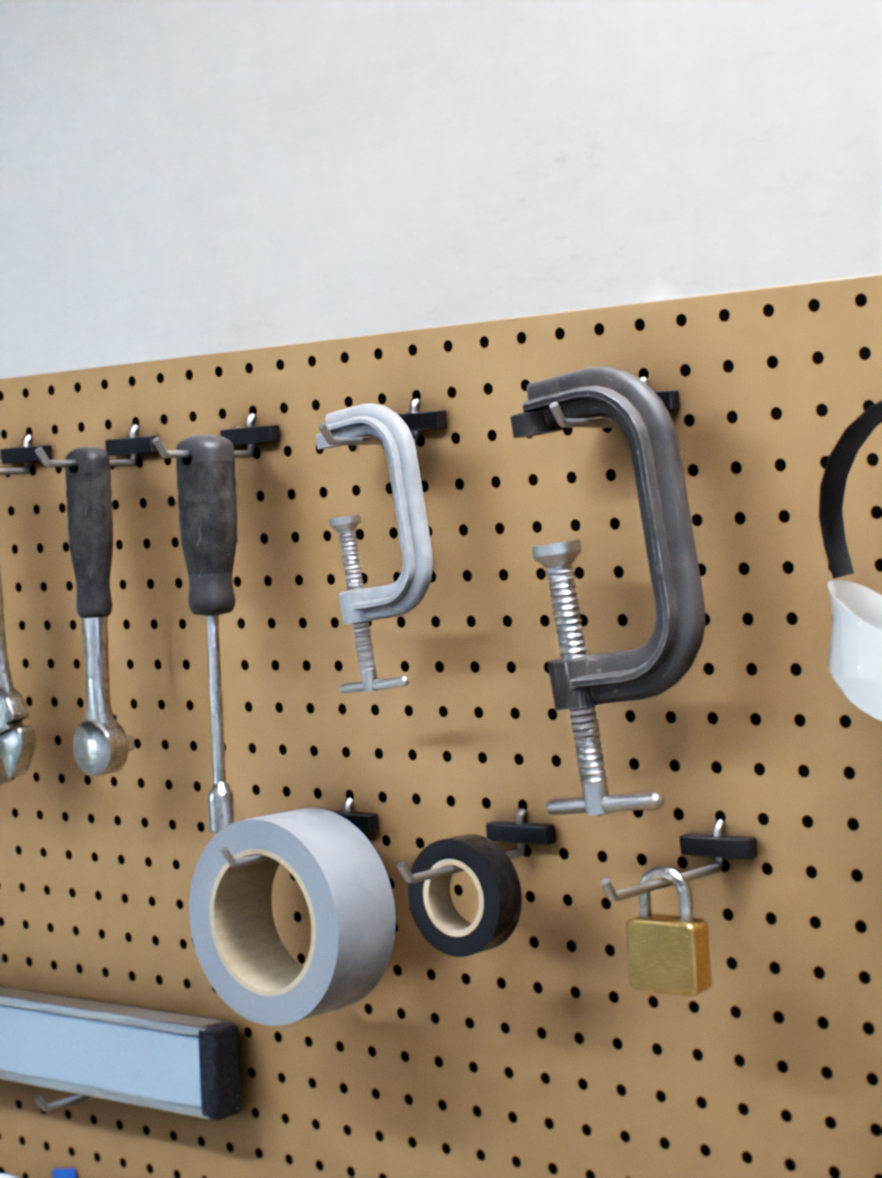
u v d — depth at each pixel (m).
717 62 1.109
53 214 1.433
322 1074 1.316
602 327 1.138
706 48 1.113
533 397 1.109
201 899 1.249
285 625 1.301
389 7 1.240
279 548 1.298
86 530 1.321
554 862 1.190
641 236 1.148
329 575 1.275
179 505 1.264
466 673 1.217
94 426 1.390
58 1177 1.478
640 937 1.081
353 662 1.269
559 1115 1.204
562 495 1.164
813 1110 1.102
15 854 1.478
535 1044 1.210
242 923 1.261
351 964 1.197
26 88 1.438
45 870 1.460
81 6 1.398
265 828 1.216
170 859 1.382
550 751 1.185
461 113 1.215
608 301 1.165
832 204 1.076
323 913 1.190
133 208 1.385
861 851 1.071
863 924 1.074
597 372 1.084
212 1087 1.332
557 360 1.158
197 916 1.252
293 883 1.316
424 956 1.256
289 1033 1.330
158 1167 1.416
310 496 1.279
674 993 1.071
